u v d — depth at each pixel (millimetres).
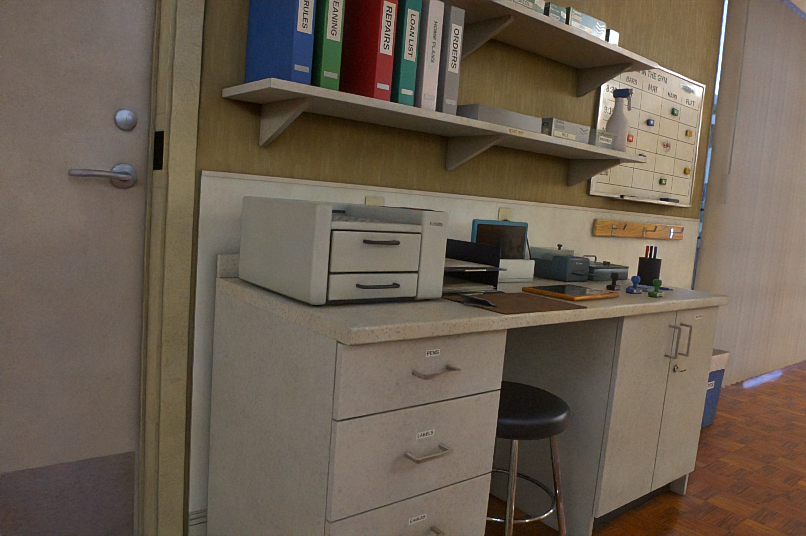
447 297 1533
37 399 1451
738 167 3295
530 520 1624
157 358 1530
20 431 1435
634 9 2617
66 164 1422
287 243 1327
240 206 1605
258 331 1385
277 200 1366
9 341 1396
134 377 1593
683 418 2076
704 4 2998
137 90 1498
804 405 3497
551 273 2162
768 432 2981
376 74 1514
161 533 1585
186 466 1618
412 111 1588
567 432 1880
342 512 1179
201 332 1586
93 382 1529
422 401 1272
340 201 1799
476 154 1955
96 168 1465
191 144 1497
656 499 2173
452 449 1301
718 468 2491
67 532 1533
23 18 1321
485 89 2116
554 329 1916
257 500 1403
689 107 3007
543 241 2421
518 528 1908
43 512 1490
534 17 1830
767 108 3448
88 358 1514
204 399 1616
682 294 2038
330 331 1150
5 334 1389
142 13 1478
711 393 2964
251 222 1465
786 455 2683
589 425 1818
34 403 1448
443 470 1343
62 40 1377
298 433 1249
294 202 1306
